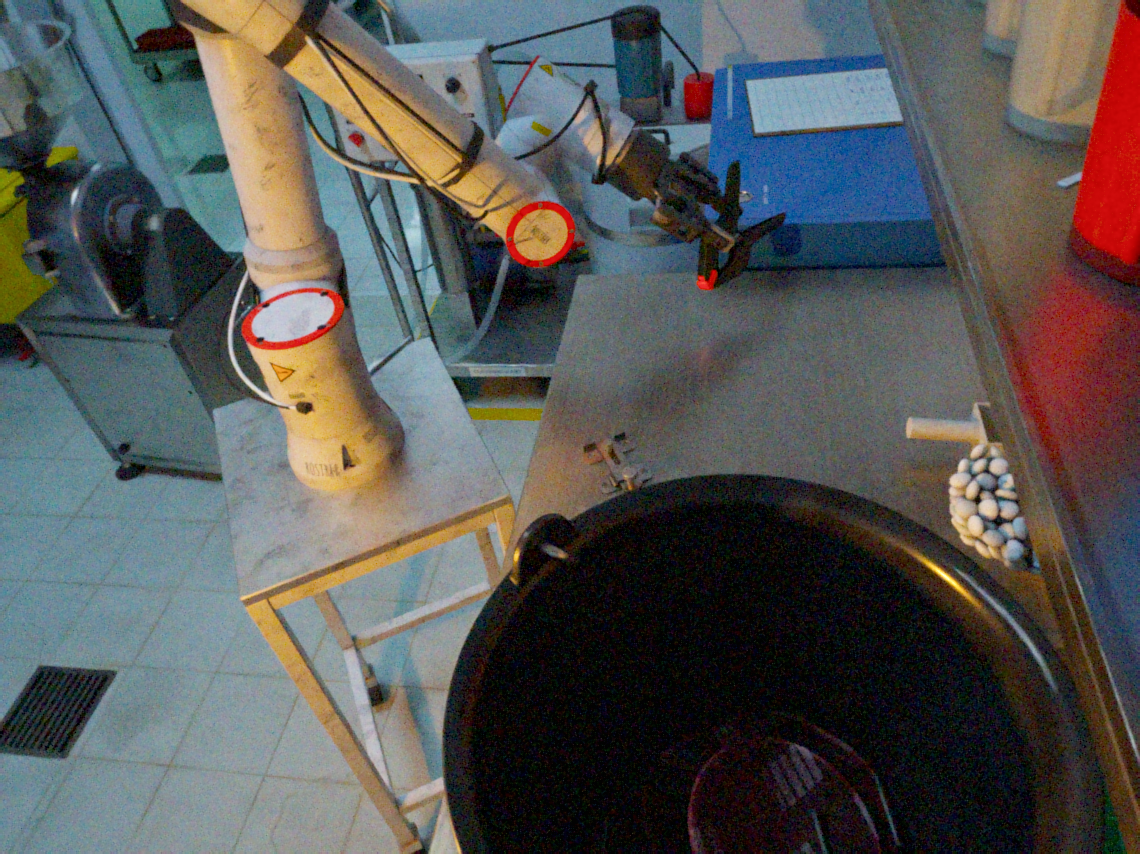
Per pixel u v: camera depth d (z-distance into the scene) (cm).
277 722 171.4
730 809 51.7
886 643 53.0
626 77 188.9
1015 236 52.6
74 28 250.5
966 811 47.9
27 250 179.9
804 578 54.7
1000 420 42.8
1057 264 50.0
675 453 92.9
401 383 119.6
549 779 53.4
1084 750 38.2
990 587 45.5
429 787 136.7
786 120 135.6
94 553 212.4
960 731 48.6
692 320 110.3
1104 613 33.1
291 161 95.6
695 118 194.6
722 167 127.4
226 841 154.8
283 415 101.4
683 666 61.0
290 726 170.4
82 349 199.0
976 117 64.8
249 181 95.8
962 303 50.3
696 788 52.1
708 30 211.9
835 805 53.5
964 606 46.4
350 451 104.0
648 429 96.2
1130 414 40.6
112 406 212.0
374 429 104.6
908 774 54.8
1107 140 45.2
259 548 99.7
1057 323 46.1
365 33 79.6
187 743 170.4
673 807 56.3
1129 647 31.9
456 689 44.4
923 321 104.5
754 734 58.3
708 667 61.4
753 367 101.9
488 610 47.8
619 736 61.3
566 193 248.6
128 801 162.8
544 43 220.0
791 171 124.0
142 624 194.0
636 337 109.1
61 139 261.3
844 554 52.0
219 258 200.0
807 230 114.0
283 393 97.3
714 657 60.8
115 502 225.4
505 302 243.3
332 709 112.4
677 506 52.9
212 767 165.9
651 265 203.0
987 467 75.1
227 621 191.7
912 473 86.7
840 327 105.6
